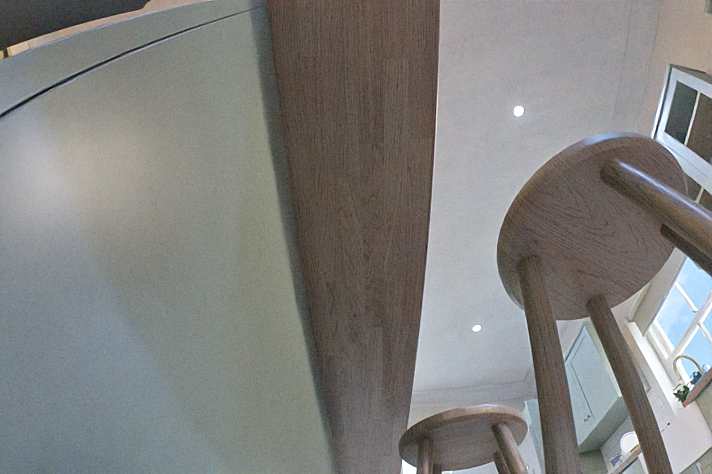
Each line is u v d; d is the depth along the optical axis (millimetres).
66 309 141
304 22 540
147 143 216
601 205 431
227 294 354
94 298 162
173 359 237
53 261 135
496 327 3954
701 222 243
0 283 104
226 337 343
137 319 199
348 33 550
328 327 926
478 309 3787
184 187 269
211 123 322
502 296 3685
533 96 2543
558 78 2452
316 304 881
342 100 614
